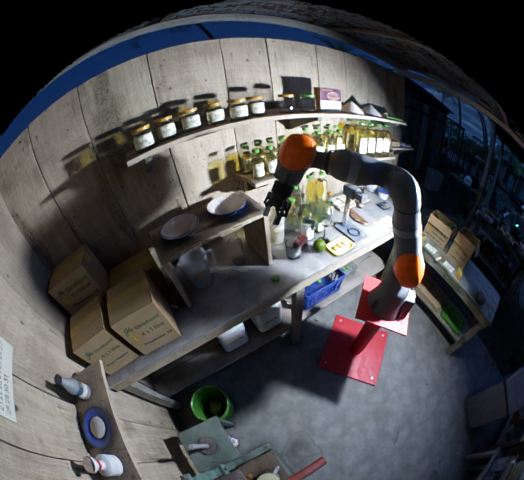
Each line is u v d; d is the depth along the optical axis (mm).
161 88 489
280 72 623
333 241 1264
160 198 963
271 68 588
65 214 676
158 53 284
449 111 1792
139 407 1178
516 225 1360
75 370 738
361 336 1574
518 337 1510
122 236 985
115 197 808
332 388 1706
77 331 754
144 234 1061
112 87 338
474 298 1191
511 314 1717
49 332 645
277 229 1196
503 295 1901
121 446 533
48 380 511
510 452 569
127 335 842
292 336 1826
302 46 455
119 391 1057
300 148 608
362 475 1276
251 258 1258
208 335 1093
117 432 559
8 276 406
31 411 332
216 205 971
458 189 3593
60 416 476
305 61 571
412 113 1877
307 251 1253
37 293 625
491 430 1079
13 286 438
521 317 1638
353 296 2134
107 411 598
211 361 1676
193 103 638
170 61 366
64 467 324
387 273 1072
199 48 350
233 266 1238
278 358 1886
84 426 542
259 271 1203
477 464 928
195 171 953
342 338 1909
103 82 277
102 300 875
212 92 625
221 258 1280
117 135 574
